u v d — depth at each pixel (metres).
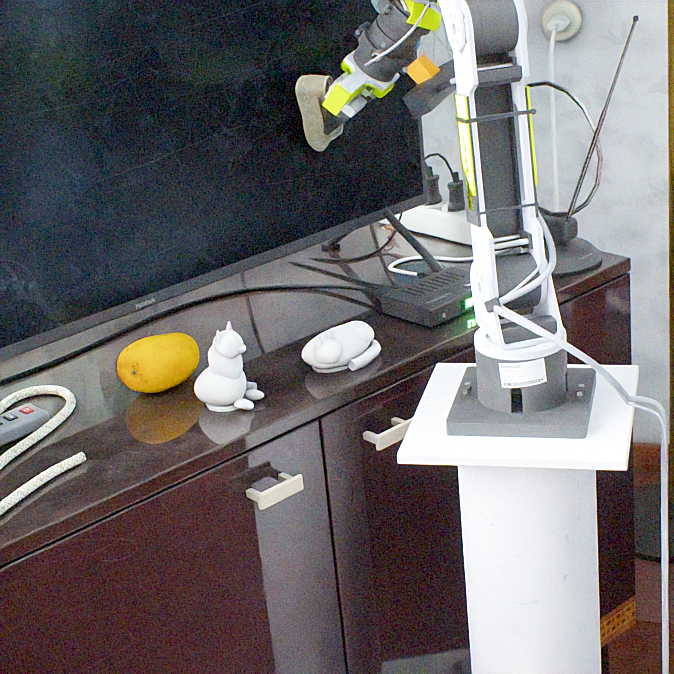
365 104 1.750
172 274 1.709
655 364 2.756
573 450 1.393
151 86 1.628
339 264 1.973
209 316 1.832
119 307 1.668
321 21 1.776
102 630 1.428
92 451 1.494
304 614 1.621
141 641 1.466
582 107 1.775
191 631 1.510
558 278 1.841
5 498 1.392
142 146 1.638
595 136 1.763
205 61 1.671
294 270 1.967
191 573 1.491
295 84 1.770
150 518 1.437
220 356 1.538
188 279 1.727
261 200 1.776
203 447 1.478
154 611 1.469
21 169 1.540
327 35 1.787
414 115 1.642
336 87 1.631
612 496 1.989
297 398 1.570
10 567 1.336
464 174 1.442
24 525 1.358
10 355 1.583
